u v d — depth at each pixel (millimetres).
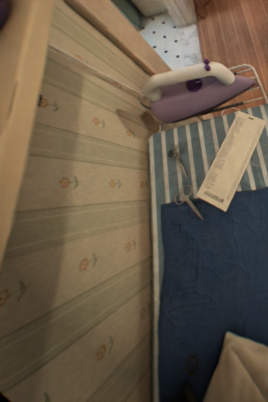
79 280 344
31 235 298
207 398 355
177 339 402
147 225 528
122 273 423
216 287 423
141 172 559
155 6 1856
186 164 520
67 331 316
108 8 579
